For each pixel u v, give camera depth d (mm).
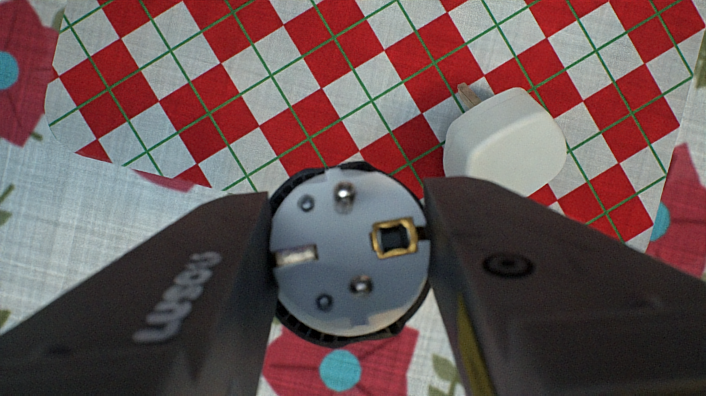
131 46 265
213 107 267
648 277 81
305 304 123
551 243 94
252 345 99
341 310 123
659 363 53
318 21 266
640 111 269
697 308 61
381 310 123
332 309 123
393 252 125
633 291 78
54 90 266
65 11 264
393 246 141
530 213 107
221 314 80
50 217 271
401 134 268
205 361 70
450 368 276
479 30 267
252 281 104
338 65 267
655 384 50
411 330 275
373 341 275
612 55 268
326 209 126
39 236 272
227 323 83
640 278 81
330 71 267
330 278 124
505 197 116
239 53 266
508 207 111
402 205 127
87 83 266
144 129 267
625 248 90
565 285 81
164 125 267
